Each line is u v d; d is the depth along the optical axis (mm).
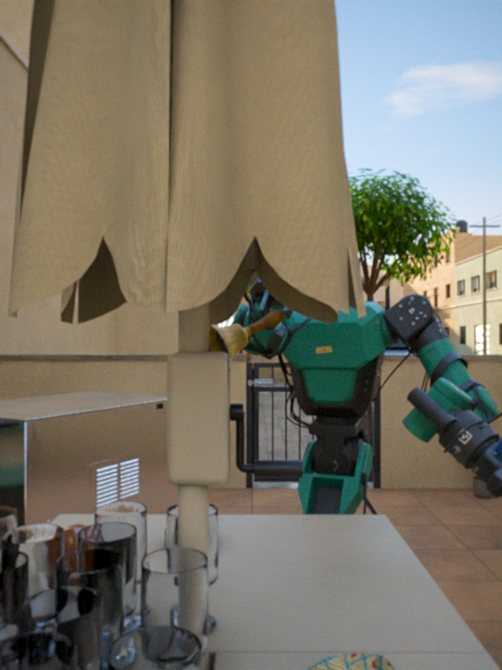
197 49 524
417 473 4387
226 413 672
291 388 1567
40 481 2183
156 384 4400
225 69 556
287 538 1137
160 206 500
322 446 1526
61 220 578
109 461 2510
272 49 594
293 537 1143
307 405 1509
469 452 1012
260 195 579
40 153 583
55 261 576
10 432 2165
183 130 510
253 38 593
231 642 745
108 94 586
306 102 586
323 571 975
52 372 4404
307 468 1535
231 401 4397
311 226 577
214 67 536
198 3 531
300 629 779
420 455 4388
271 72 592
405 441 4389
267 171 583
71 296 800
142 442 2706
